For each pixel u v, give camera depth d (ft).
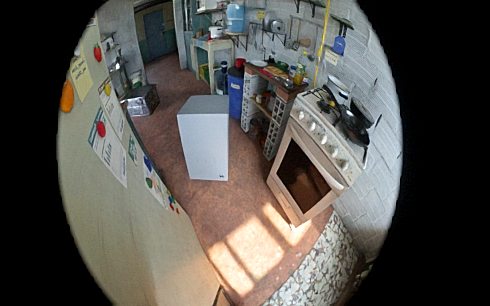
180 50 9.354
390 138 1.085
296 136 2.146
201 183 4.205
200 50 7.746
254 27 4.338
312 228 3.145
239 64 4.993
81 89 0.294
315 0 1.509
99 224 0.286
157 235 0.900
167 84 8.799
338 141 1.471
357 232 2.268
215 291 1.539
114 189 0.534
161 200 1.496
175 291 0.607
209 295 1.180
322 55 2.474
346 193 2.817
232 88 5.169
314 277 2.185
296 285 2.185
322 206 1.988
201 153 3.451
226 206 3.768
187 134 3.152
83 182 0.262
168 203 1.797
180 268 0.968
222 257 2.881
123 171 0.735
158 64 12.891
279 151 2.933
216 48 5.555
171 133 5.582
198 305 0.743
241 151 5.002
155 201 1.253
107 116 0.639
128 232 0.506
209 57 5.657
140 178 1.058
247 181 4.264
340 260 2.208
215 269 2.673
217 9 5.033
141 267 0.444
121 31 5.054
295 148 3.316
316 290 1.891
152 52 14.525
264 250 2.958
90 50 0.333
